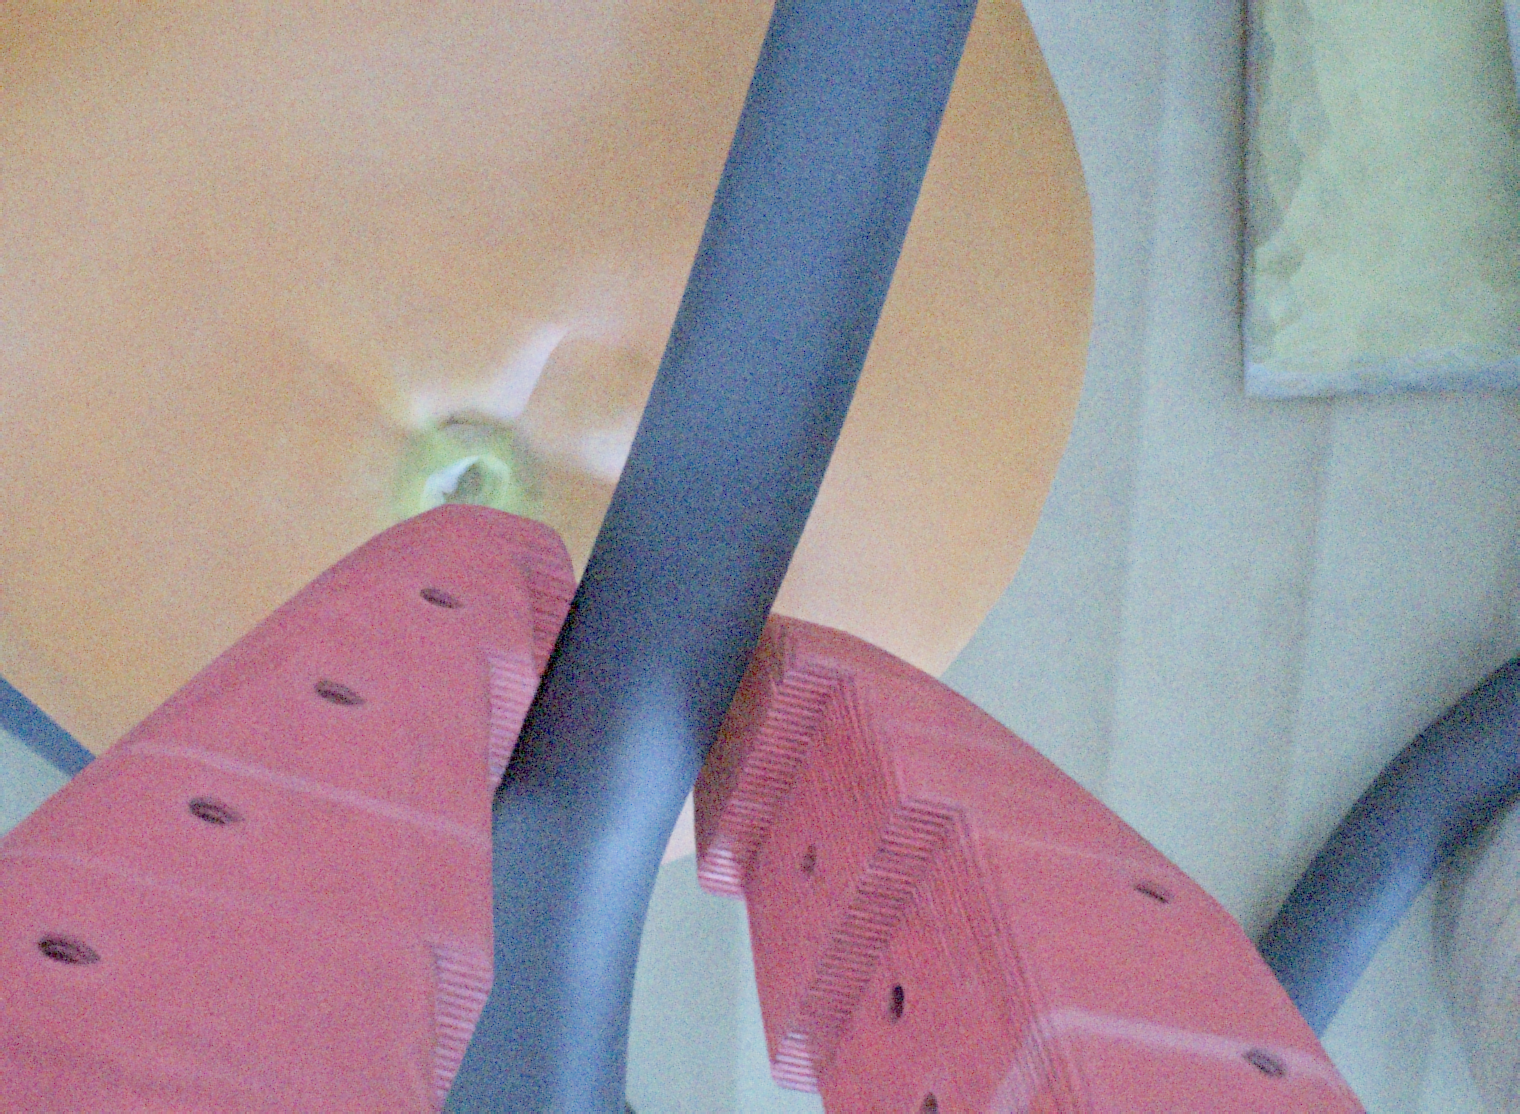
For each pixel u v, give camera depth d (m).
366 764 0.091
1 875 0.078
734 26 0.121
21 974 0.074
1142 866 0.105
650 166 0.120
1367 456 0.185
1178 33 0.171
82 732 0.140
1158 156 0.175
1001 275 0.133
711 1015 0.200
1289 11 0.164
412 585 0.103
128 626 0.128
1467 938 0.189
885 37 0.105
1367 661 0.191
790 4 0.106
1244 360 0.179
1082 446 0.183
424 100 0.118
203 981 0.077
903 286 0.128
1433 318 0.175
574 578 0.111
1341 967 0.193
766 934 0.113
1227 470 0.184
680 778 0.114
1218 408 0.183
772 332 0.106
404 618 0.101
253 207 0.119
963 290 0.130
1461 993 0.189
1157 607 0.188
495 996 0.118
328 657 0.096
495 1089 0.119
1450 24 0.165
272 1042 0.075
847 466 0.129
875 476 0.130
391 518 0.126
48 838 0.081
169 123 0.119
